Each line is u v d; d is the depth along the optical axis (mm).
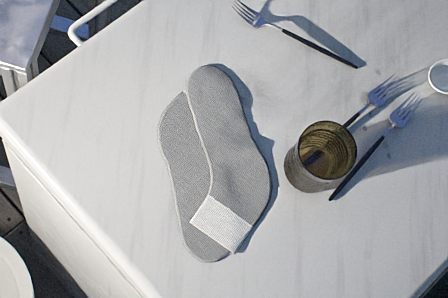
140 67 1206
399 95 1259
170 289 1098
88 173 1137
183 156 1164
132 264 1103
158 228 1125
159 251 1114
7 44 1228
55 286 1903
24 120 1150
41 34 1251
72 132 1155
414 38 1300
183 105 1193
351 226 1171
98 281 1373
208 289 1106
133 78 1198
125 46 1216
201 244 1123
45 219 1384
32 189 1276
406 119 1240
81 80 1185
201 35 1242
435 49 1299
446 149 1239
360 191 1192
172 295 1096
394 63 1278
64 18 1995
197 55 1229
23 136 1142
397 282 1153
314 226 1162
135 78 1199
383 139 1216
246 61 1238
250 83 1226
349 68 1262
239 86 1221
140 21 1234
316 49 1257
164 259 1111
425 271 1165
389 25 1302
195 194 1147
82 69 1191
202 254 1118
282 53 1253
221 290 1109
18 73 1236
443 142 1242
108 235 1111
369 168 1207
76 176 1133
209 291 1106
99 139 1157
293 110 1221
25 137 1142
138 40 1222
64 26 1988
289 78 1240
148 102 1189
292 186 1178
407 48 1292
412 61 1285
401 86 1266
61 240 1400
